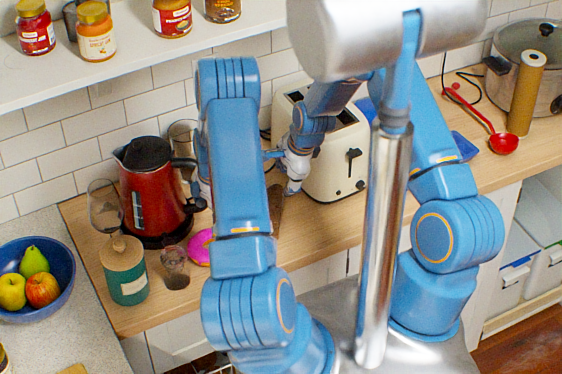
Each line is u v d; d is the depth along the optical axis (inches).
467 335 104.05
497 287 103.57
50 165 74.30
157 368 75.30
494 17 91.38
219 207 44.99
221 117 46.14
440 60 91.90
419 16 33.49
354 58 32.80
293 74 82.34
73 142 73.96
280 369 46.87
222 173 45.38
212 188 45.81
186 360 76.79
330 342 50.93
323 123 63.37
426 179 49.39
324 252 75.58
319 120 63.11
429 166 49.22
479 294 97.75
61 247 70.39
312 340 47.95
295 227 76.71
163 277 72.18
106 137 75.61
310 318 48.34
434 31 33.76
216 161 45.53
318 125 63.32
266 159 67.33
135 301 69.51
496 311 108.30
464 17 34.03
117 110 74.17
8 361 62.28
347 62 32.79
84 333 67.84
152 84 74.24
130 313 69.43
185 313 71.27
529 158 84.53
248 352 46.61
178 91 76.38
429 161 49.25
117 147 77.12
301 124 63.16
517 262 100.53
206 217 77.16
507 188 84.95
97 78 60.07
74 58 61.01
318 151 68.89
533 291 110.12
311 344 47.85
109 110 73.68
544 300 110.66
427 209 49.11
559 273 110.51
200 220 76.87
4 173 72.05
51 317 68.77
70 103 70.87
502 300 106.94
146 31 63.57
